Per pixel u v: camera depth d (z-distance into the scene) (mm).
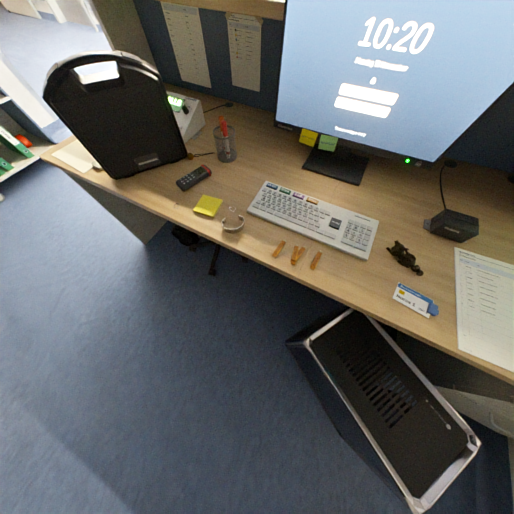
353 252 530
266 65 761
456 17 370
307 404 982
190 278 1306
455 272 510
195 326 1161
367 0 400
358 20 424
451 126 487
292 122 658
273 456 896
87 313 1208
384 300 480
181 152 701
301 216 585
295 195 618
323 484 855
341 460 889
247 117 873
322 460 889
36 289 1287
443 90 447
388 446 545
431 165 572
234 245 559
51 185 1739
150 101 545
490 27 363
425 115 493
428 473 522
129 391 1018
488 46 379
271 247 555
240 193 656
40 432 951
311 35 475
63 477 879
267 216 592
